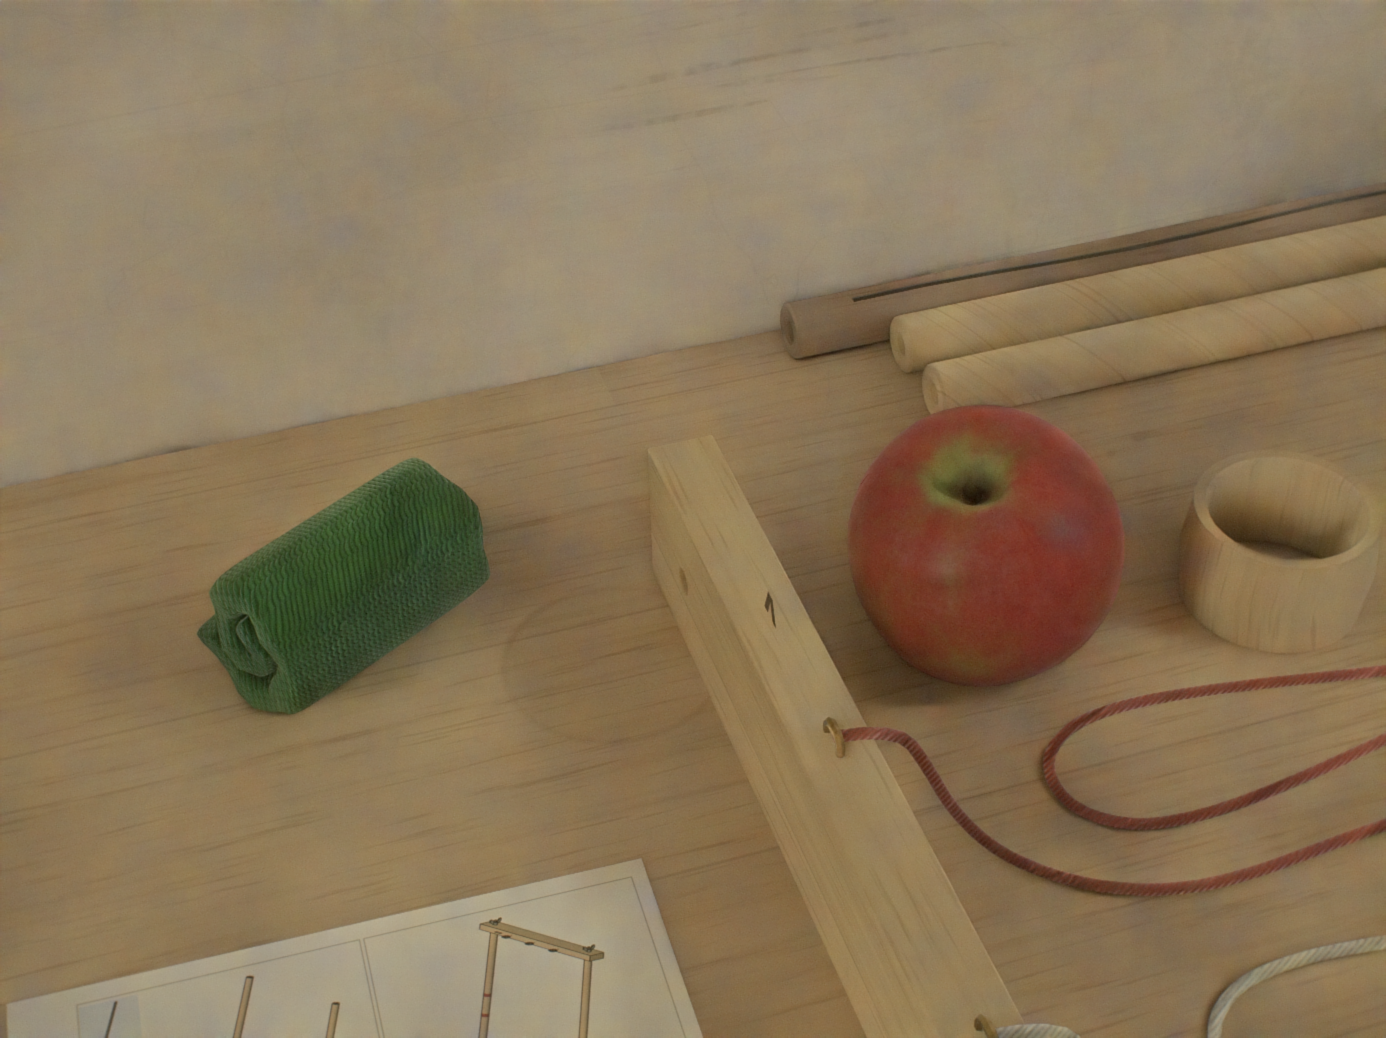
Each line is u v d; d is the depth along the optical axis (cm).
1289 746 53.8
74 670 56.7
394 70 58.5
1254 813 52.2
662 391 65.5
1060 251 67.8
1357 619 57.3
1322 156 70.9
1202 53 66.7
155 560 60.0
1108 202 69.3
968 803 52.6
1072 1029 47.5
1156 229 68.8
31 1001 48.5
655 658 56.6
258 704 54.9
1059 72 65.5
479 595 58.6
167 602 58.6
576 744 54.3
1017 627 51.7
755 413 64.6
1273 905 50.0
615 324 66.2
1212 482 57.1
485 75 59.5
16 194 57.3
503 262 63.5
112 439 63.1
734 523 54.0
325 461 63.2
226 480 62.6
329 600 52.9
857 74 63.2
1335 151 70.9
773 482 62.1
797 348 65.8
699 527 53.9
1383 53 69.0
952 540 51.4
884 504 52.8
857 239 67.0
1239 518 59.0
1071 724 54.1
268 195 59.7
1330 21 67.5
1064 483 51.9
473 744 54.4
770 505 61.3
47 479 62.8
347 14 57.1
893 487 52.9
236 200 59.5
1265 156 70.1
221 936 49.8
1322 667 55.9
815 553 59.7
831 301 66.0
